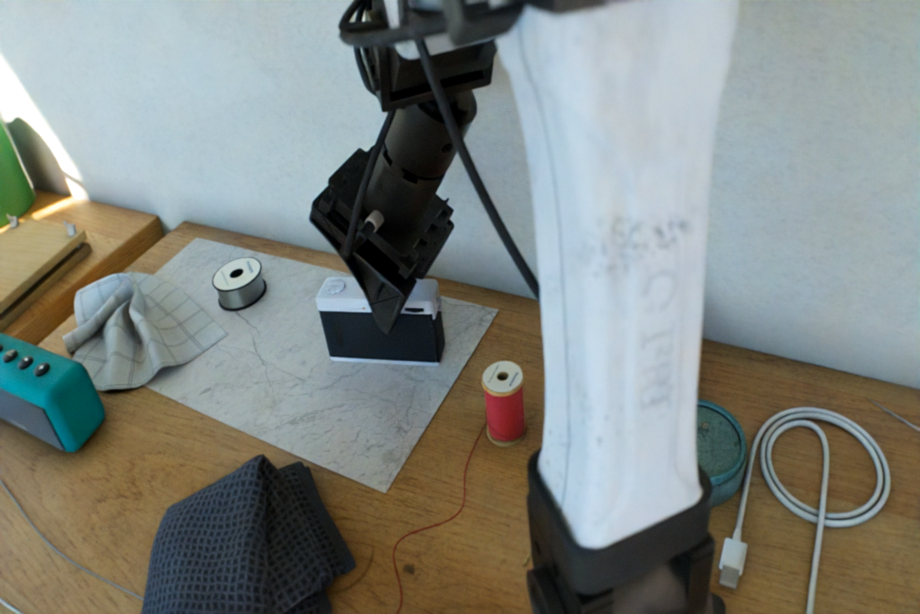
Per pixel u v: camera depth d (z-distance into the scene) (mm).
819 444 492
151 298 760
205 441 577
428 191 499
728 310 577
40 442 597
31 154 1048
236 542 432
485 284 700
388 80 412
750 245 537
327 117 689
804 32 435
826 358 550
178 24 724
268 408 599
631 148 184
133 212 953
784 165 490
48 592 467
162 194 904
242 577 413
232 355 663
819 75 444
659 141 186
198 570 420
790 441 499
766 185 505
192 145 819
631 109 179
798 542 433
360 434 563
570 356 235
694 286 215
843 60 431
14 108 1005
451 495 506
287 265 778
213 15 692
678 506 256
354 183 529
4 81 980
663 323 214
